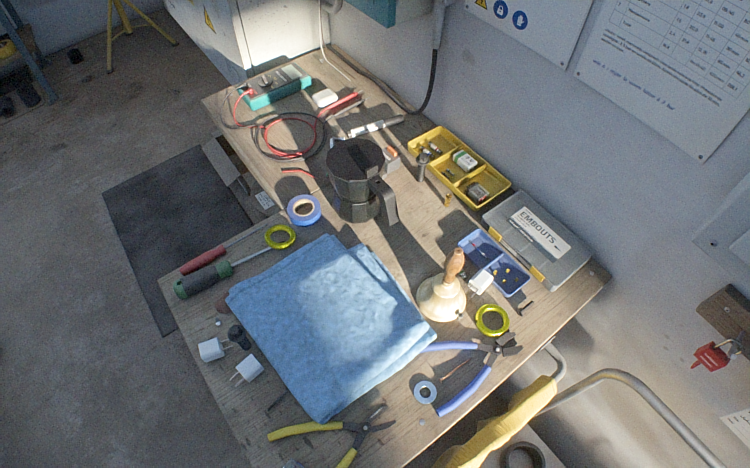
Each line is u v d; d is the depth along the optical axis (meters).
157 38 2.709
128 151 2.073
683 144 0.481
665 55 0.446
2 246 1.734
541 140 0.688
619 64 0.502
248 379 0.582
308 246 0.713
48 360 1.439
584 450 1.079
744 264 0.384
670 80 0.456
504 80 0.688
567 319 0.652
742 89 0.391
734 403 0.584
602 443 0.983
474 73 0.739
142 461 1.256
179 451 1.279
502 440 0.674
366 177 0.653
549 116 0.648
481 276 0.668
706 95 0.428
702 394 0.636
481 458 0.666
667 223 0.558
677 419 0.624
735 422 0.539
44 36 2.563
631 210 0.602
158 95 2.337
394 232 0.751
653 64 0.464
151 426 1.322
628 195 0.594
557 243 0.700
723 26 0.377
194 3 1.114
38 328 1.512
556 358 0.768
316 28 1.060
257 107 0.937
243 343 0.600
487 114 0.766
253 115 0.935
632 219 0.608
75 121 2.224
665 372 0.691
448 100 0.841
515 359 0.616
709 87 0.421
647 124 0.511
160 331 1.517
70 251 1.722
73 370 1.422
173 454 1.273
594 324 0.802
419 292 0.673
